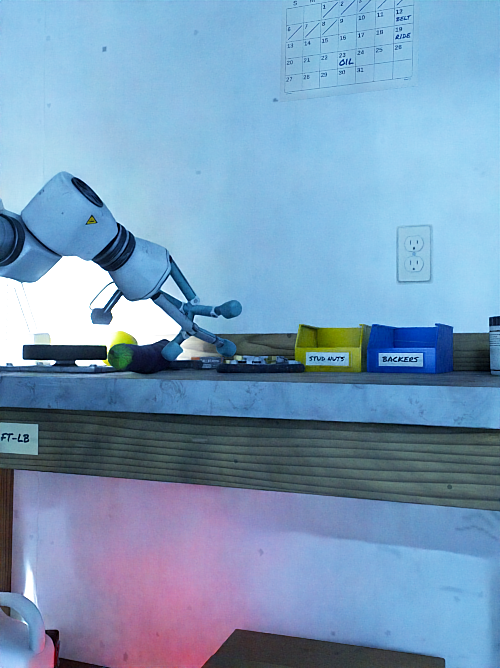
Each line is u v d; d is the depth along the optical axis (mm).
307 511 1374
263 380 775
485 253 1264
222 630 1433
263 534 1407
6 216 779
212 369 1240
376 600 1318
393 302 1323
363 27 1361
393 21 1340
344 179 1367
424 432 724
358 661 1104
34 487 1622
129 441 856
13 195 1673
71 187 792
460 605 1261
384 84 1342
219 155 1471
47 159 1639
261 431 791
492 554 1244
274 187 1422
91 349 1049
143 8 1553
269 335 1391
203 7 1497
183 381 789
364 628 1325
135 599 1512
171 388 794
